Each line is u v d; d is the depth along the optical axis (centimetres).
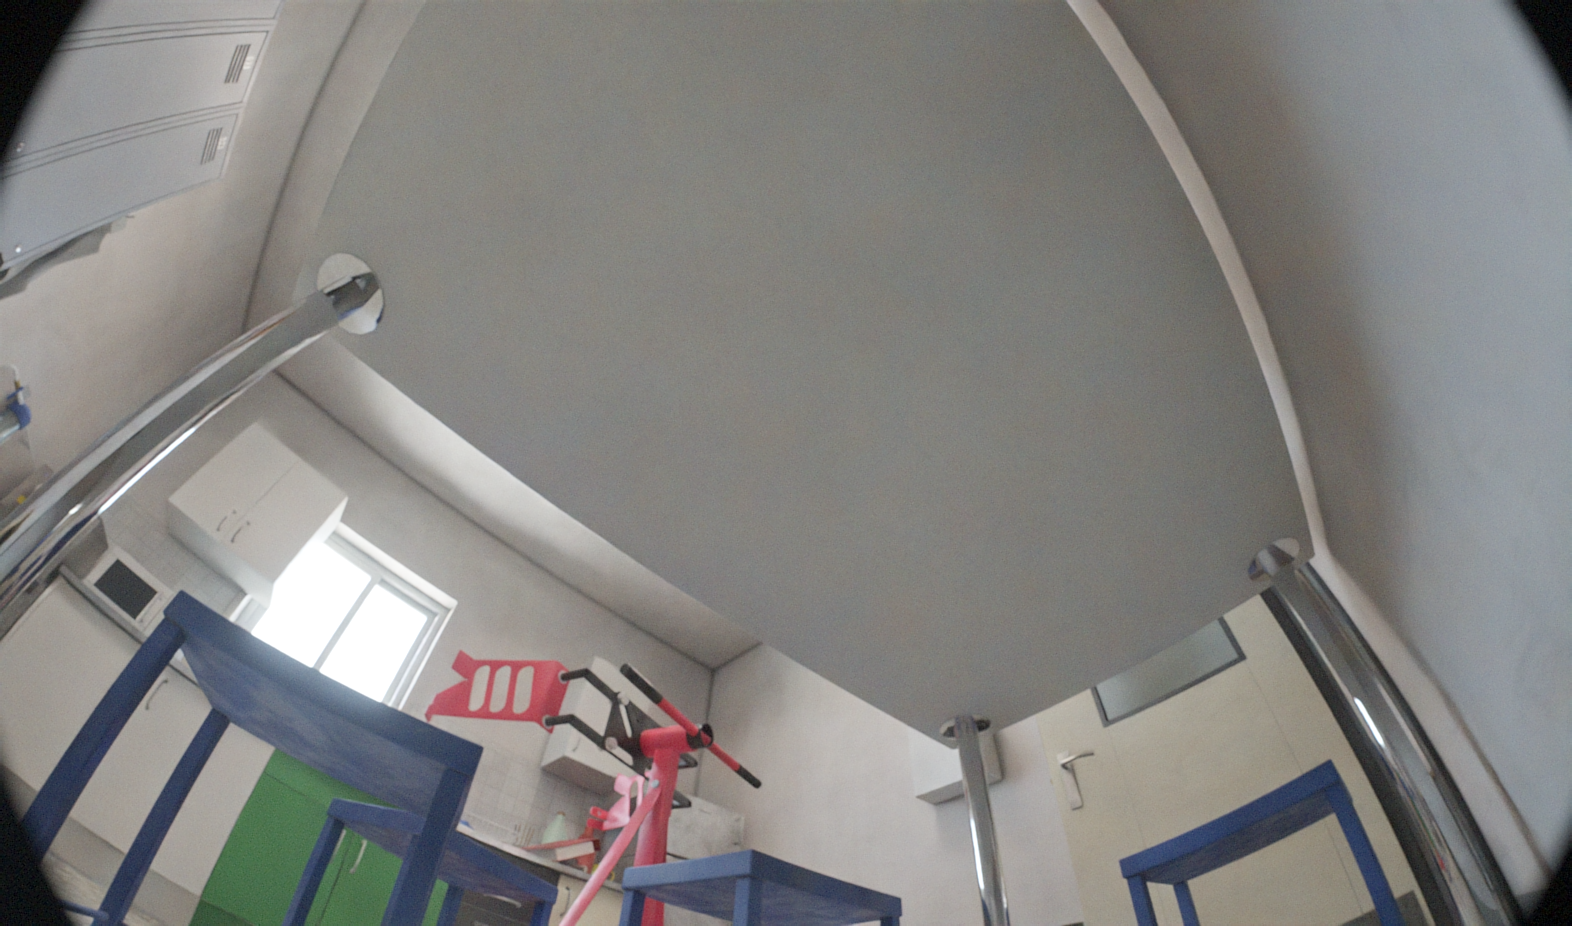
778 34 35.2
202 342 225.4
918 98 37.7
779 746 327.7
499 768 268.3
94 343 139.5
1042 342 49.4
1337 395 39.3
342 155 209.0
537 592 358.5
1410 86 13.5
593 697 309.6
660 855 141.6
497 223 43.6
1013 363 50.8
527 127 38.9
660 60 36.3
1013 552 65.3
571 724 151.3
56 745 86.9
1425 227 17.9
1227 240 42.8
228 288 222.4
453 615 301.8
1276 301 41.0
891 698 84.6
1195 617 73.5
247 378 33.5
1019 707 86.9
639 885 66.9
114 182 81.8
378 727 42.7
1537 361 14.2
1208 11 22.5
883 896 74.1
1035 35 34.1
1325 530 62.1
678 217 43.7
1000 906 64.0
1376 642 59.3
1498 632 25.7
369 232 43.2
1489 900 23.2
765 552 65.9
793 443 56.8
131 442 23.3
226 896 109.4
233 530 197.2
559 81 36.8
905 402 53.7
